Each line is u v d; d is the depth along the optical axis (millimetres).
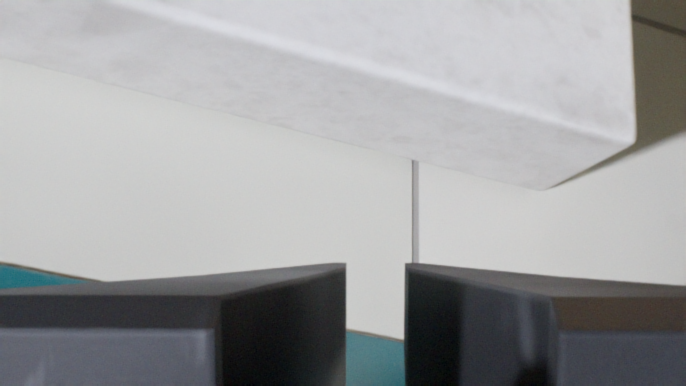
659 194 643
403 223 581
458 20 547
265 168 560
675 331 123
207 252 540
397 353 560
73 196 523
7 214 510
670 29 672
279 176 562
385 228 576
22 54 517
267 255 551
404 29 535
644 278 627
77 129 530
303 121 557
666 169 649
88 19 496
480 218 598
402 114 551
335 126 560
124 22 497
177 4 496
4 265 502
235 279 156
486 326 151
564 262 610
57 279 509
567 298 128
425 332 179
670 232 640
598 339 123
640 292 135
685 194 650
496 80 547
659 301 128
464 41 545
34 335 124
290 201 561
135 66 523
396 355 560
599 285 147
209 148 552
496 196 604
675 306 127
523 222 607
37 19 497
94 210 525
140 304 128
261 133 563
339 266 190
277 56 515
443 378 171
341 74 526
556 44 564
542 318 131
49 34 505
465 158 582
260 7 510
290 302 157
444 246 586
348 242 567
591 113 563
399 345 562
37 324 124
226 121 558
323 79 529
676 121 659
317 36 517
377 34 529
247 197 553
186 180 544
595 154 578
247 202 553
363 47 525
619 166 637
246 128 561
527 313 136
